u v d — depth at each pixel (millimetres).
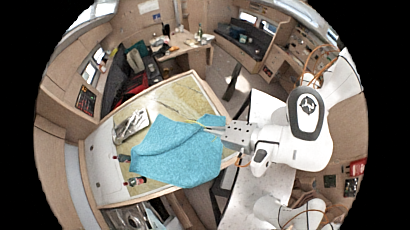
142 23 988
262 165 167
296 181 817
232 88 1327
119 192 396
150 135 485
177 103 538
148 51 1401
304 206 157
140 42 1167
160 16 1003
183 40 1091
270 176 466
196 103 535
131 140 483
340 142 255
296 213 166
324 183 424
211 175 413
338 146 281
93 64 705
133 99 548
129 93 549
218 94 1612
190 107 529
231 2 930
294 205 587
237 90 1638
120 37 991
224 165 426
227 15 1368
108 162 446
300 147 124
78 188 280
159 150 442
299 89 117
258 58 1358
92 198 338
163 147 449
